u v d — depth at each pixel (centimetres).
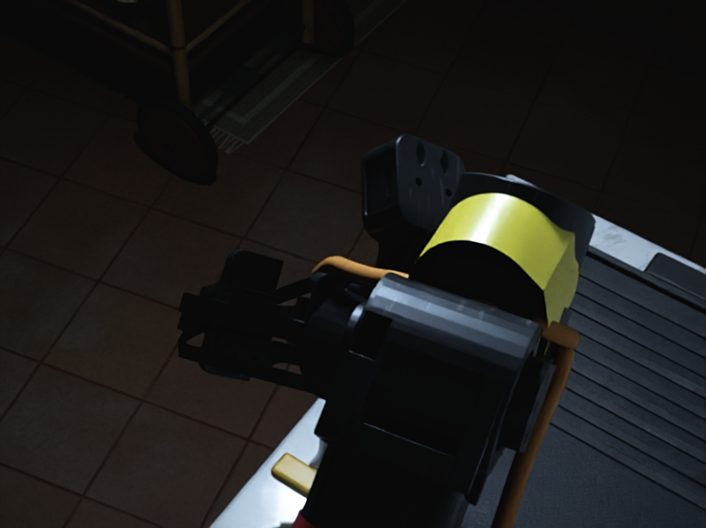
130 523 190.3
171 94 253.0
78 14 232.0
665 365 95.3
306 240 228.8
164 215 231.8
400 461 41.4
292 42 264.7
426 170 56.3
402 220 54.5
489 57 263.9
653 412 92.3
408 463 41.4
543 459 89.5
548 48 266.4
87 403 204.3
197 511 192.0
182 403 204.8
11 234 227.6
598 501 87.4
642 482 88.5
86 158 240.9
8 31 264.7
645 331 97.4
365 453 41.7
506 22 271.7
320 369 55.7
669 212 236.1
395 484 41.7
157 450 198.9
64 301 217.9
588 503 87.3
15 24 266.2
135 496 193.4
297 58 261.4
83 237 227.7
